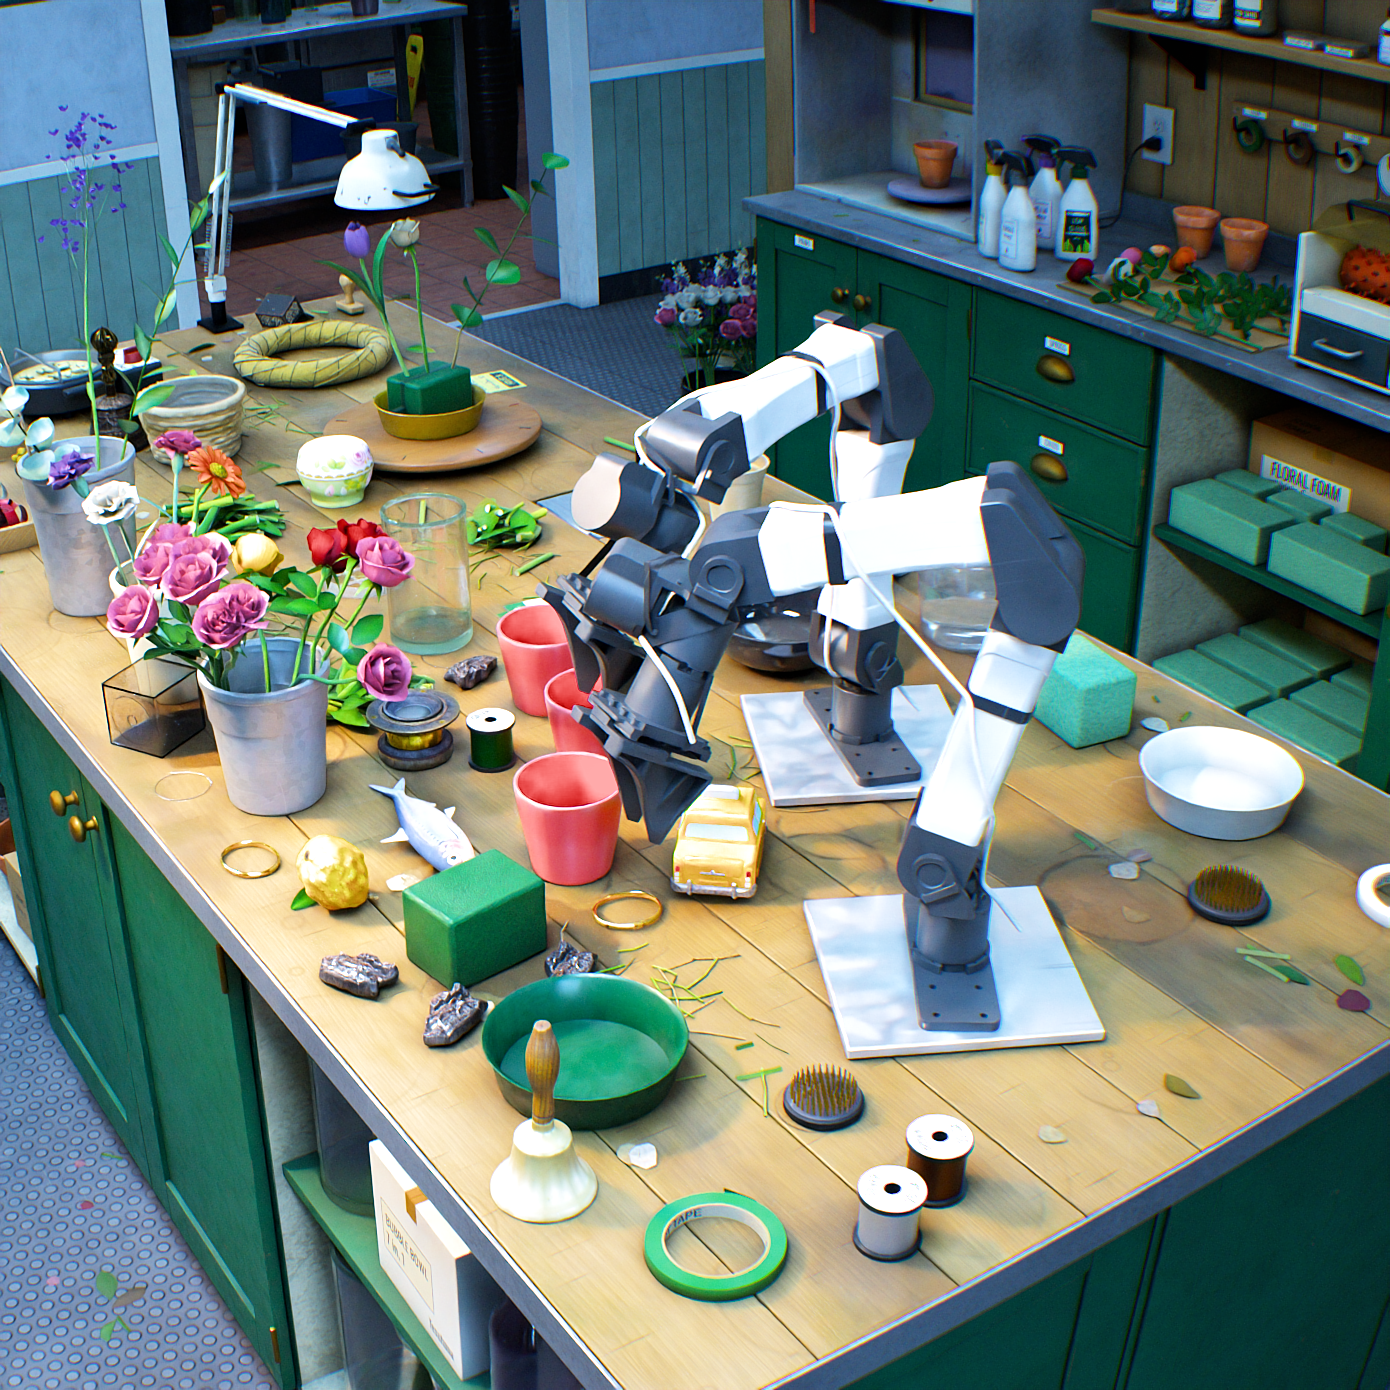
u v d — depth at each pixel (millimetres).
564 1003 1639
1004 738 1499
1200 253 3614
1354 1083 1487
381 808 1992
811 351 1746
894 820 1879
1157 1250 1526
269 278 7245
